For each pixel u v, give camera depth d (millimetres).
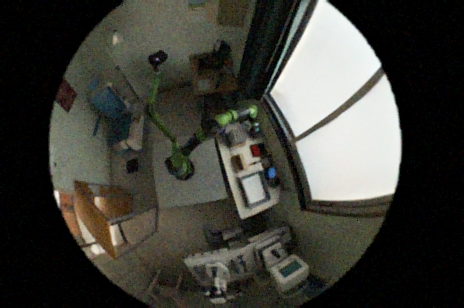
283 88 614
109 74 778
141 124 1484
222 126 434
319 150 436
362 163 164
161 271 674
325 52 193
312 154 493
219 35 1076
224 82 1070
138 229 968
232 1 255
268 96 802
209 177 727
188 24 770
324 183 407
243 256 520
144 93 1701
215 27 940
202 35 1043
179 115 1728
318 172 455
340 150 296
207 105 1852
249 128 934
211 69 1155
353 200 181
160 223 1102
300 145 584
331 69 220
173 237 1051
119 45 470
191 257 510
